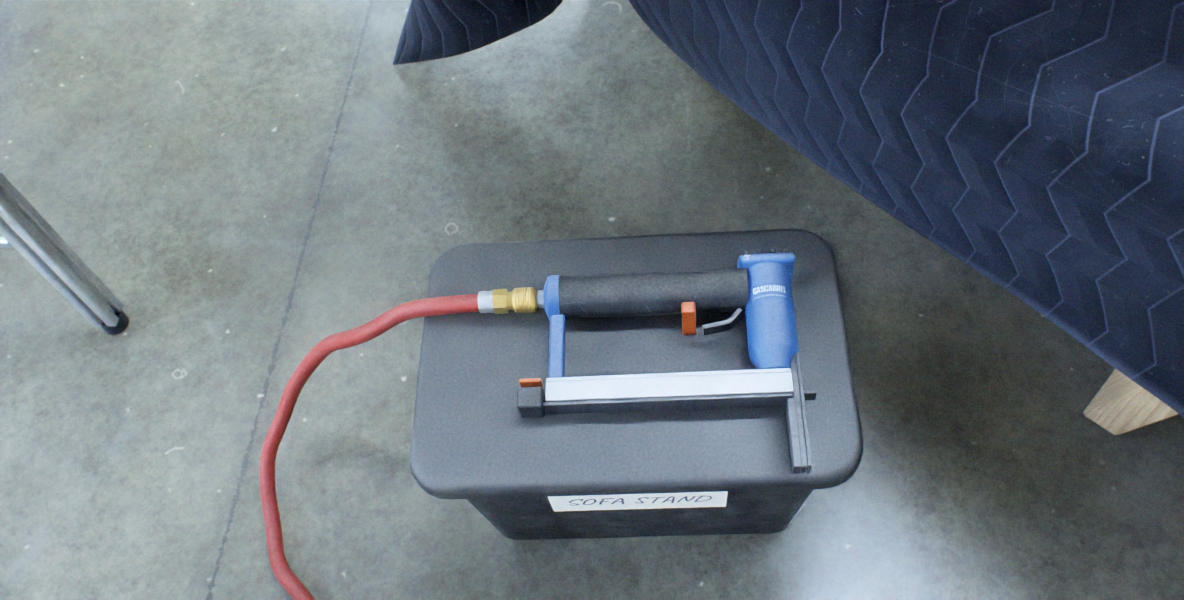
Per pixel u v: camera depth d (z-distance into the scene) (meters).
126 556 1.065
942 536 1.006
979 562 0.990
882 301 1.156
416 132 1.352
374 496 1.078
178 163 1.357
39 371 1.197
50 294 1.257
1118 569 0.976
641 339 0.883
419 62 1.423
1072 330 0.883
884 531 1.014
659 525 0.986
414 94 1.390
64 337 1.220
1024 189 0.777
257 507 1.082
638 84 1.367
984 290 1.153
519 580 1.017
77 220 1.318
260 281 1.241
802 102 0.966
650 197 1.262
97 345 1.210
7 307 1.251
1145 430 1.048
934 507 1.023
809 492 0.902
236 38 1.480
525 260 0.938
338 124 1.372
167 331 1.213
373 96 1.395
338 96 1.400
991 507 1.018
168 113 1.409
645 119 1.332
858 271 1.180
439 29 1.336
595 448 0.832
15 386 1.189
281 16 1.498
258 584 1.037
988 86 0.744
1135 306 0.796
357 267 1.241
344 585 1.029
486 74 1.400
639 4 1.192
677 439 0.830
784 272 0.863
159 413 1.154
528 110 1.357
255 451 1.118
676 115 1.331
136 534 1.077
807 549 1.010
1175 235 0.689
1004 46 0.752
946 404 1.082
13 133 1.413
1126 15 0.755
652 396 0.823
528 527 0.989
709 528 0.997
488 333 0.899
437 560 1.035
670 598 0.995
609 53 1.402
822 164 1.057
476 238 1.250
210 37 1.486
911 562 0.995
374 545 1.049
